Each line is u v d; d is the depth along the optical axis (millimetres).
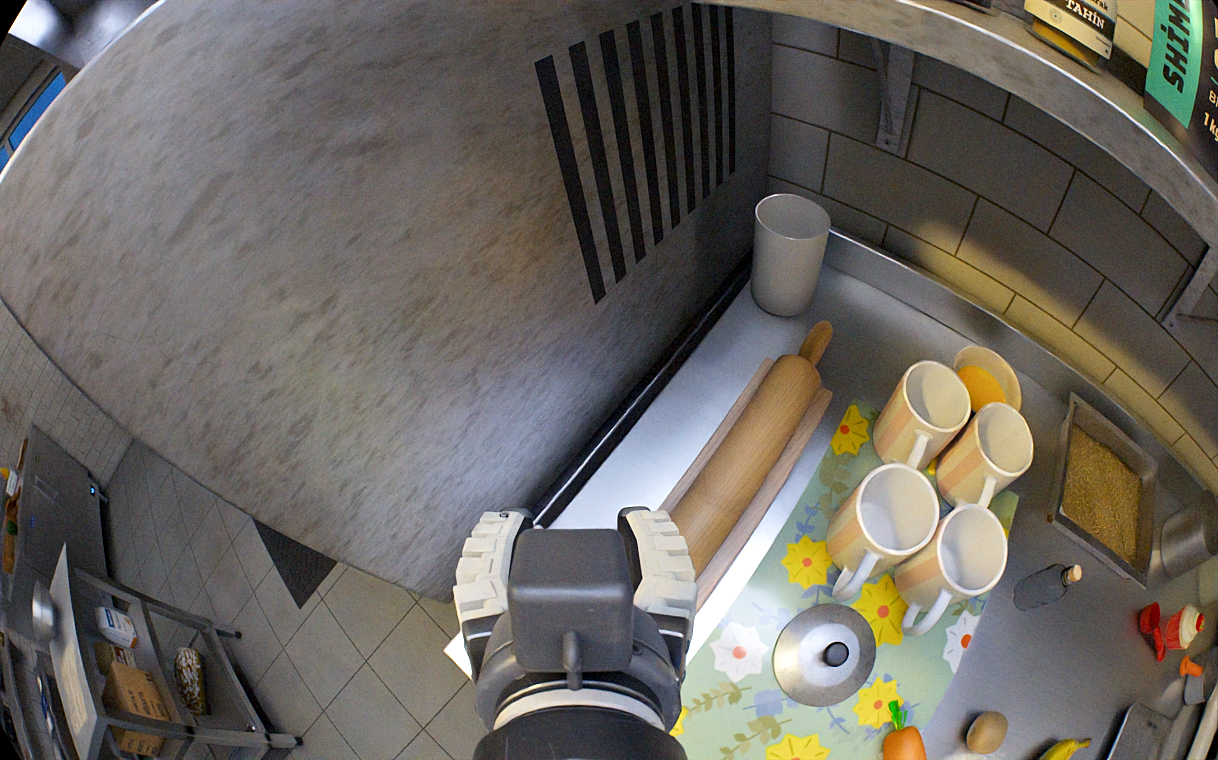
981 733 245
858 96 416
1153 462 313
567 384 438
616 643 79
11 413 824
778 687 353
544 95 251
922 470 442
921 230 488
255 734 819
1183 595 210
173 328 136
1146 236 228
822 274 614
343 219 193
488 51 203
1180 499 286
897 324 551
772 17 401
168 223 115
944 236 468
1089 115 108
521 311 339
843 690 328
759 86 454
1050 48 134
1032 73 120
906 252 528
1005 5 201
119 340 111
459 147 227
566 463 511
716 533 394
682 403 533
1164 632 203
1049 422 432
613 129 316
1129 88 137
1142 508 310
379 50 157
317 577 1359
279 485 222
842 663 321
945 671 319
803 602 394
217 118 113
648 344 536
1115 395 366
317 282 197
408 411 291
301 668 1166
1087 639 270
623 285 435
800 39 404
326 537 269
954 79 316
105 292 97
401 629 1248
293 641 1224
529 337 361
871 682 335
